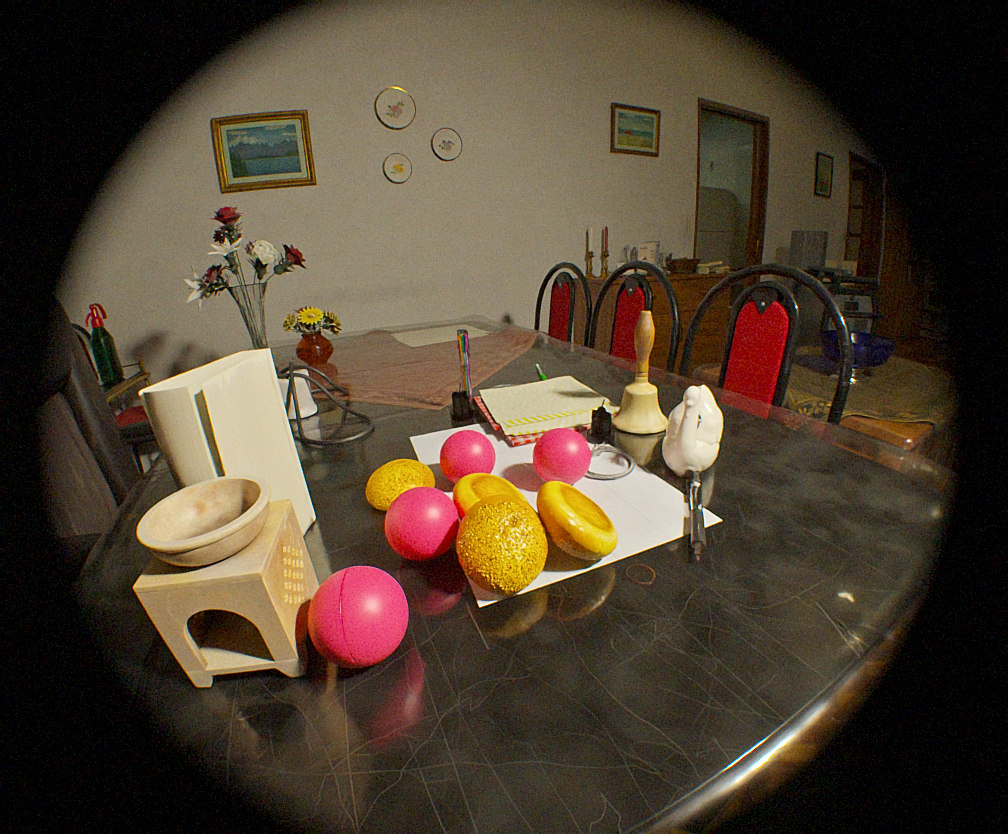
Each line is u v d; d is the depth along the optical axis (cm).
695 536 32.7
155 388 24.2
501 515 29.9
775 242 325.0
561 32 206.6
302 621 25.4
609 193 252.7
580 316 263.5
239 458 28.7
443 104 199.7
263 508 22.6
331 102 180.2
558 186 238.7
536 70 210.0
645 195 263.0
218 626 25.6
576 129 230.5
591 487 43.0
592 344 148.2
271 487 33.1
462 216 223.9
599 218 256.0
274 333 206.8
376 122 191.2
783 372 81.5
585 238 257.0
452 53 191.7
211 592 20.4
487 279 241.6
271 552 22.6
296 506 37.2
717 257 430.6
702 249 418.9
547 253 250.6
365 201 202.5
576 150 235.1
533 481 44.9
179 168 164.2
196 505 24.8
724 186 415.4
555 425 56.0
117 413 186.9
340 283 211.5
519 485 44.3
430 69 191.0
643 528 36.1
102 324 130.0
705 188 395.0
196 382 24.9
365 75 181.1
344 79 178.3
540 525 30.9
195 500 24.8
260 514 22.5
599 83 225.4
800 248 262.8
